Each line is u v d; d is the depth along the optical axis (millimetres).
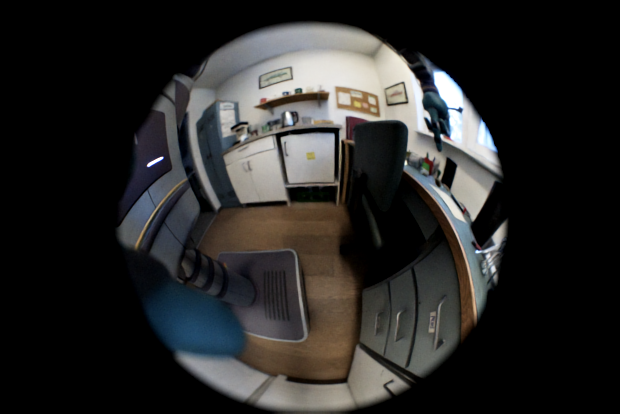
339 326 400
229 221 1208
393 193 214
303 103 730
